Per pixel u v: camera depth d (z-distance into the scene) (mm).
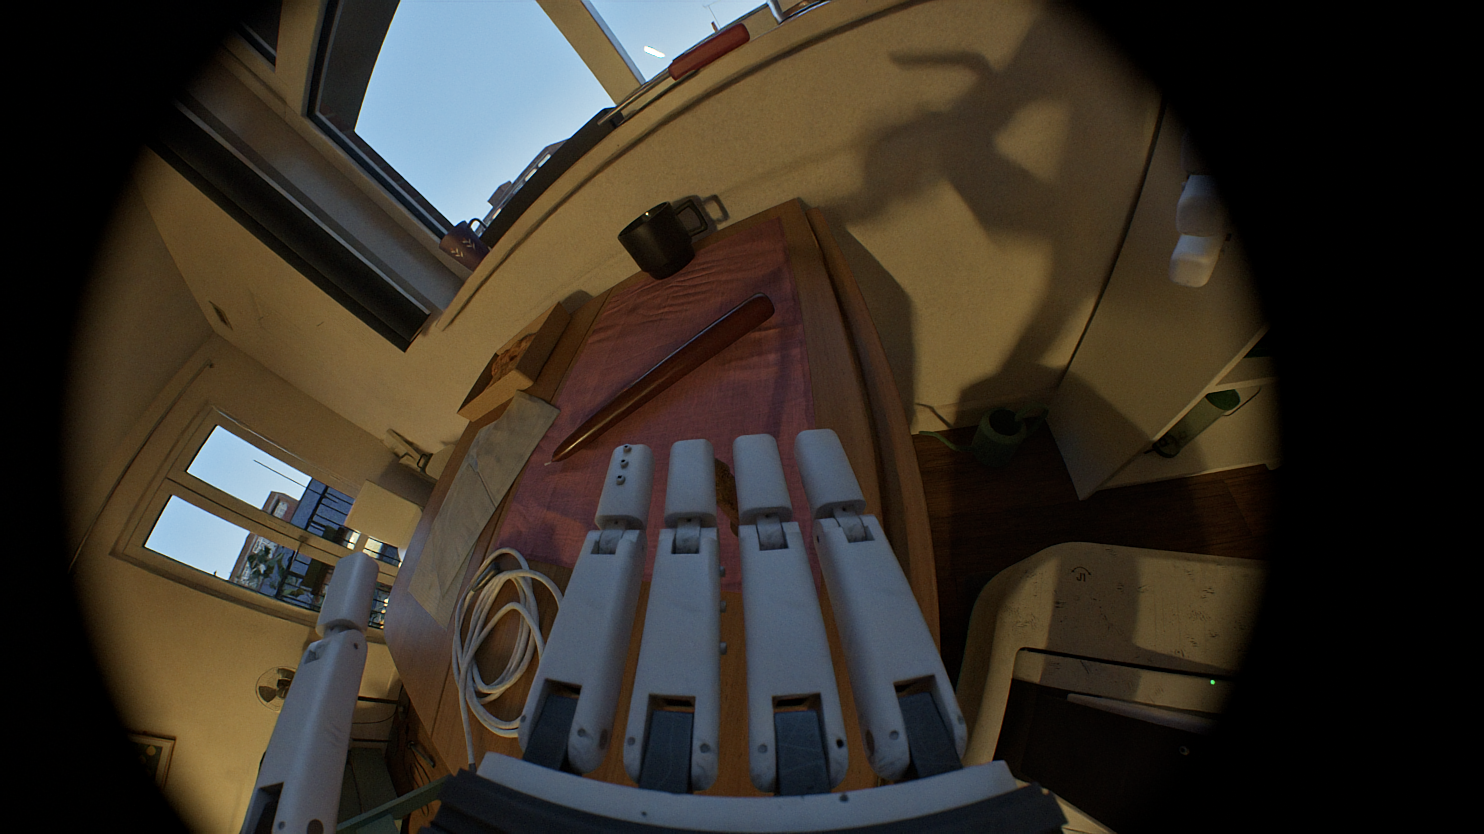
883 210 351
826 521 68
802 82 235
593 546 73
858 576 53
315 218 380
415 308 632
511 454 384
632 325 381
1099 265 247
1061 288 314
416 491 2076
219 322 805
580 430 270
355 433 1719
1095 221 205
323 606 57
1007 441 510
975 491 599
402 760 1191
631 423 264
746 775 92
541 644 183
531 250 531
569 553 223
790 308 228
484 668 209
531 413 417
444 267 701
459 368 931
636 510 81
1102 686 136
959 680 314
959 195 286
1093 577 197
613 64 302
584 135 338
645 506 86
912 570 121
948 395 629
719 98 275
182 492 745
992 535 530
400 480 1979
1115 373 284
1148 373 213
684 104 271
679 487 83
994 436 533
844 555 58
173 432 707
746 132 309
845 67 205
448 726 194
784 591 54
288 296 656
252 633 927
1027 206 248
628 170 383
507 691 183
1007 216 275
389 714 1465
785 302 235
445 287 707
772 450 86
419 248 634
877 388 180
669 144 341
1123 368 263
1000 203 266
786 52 208
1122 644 143
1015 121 172
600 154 341
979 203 281
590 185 410
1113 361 284
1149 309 186
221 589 852
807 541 136
